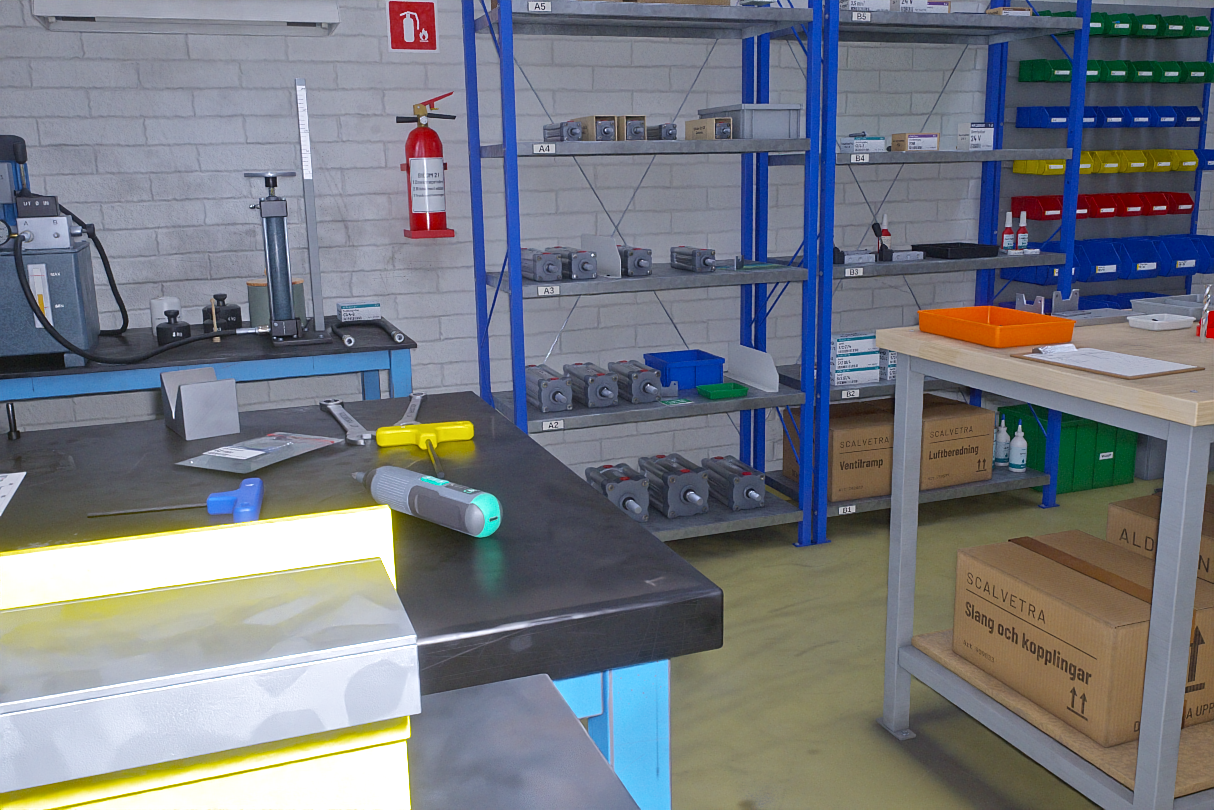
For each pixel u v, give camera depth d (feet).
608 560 2.593
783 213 11.913
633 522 2.868
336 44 9.964
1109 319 6.980
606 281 9.774
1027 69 12.436
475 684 2.235
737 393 10.587
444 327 10.838
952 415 11.618
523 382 9.686
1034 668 6.327
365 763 1.266
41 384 7.699
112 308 9.743
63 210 8.163
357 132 10.181
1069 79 12.228
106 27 8.328
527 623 2.253
